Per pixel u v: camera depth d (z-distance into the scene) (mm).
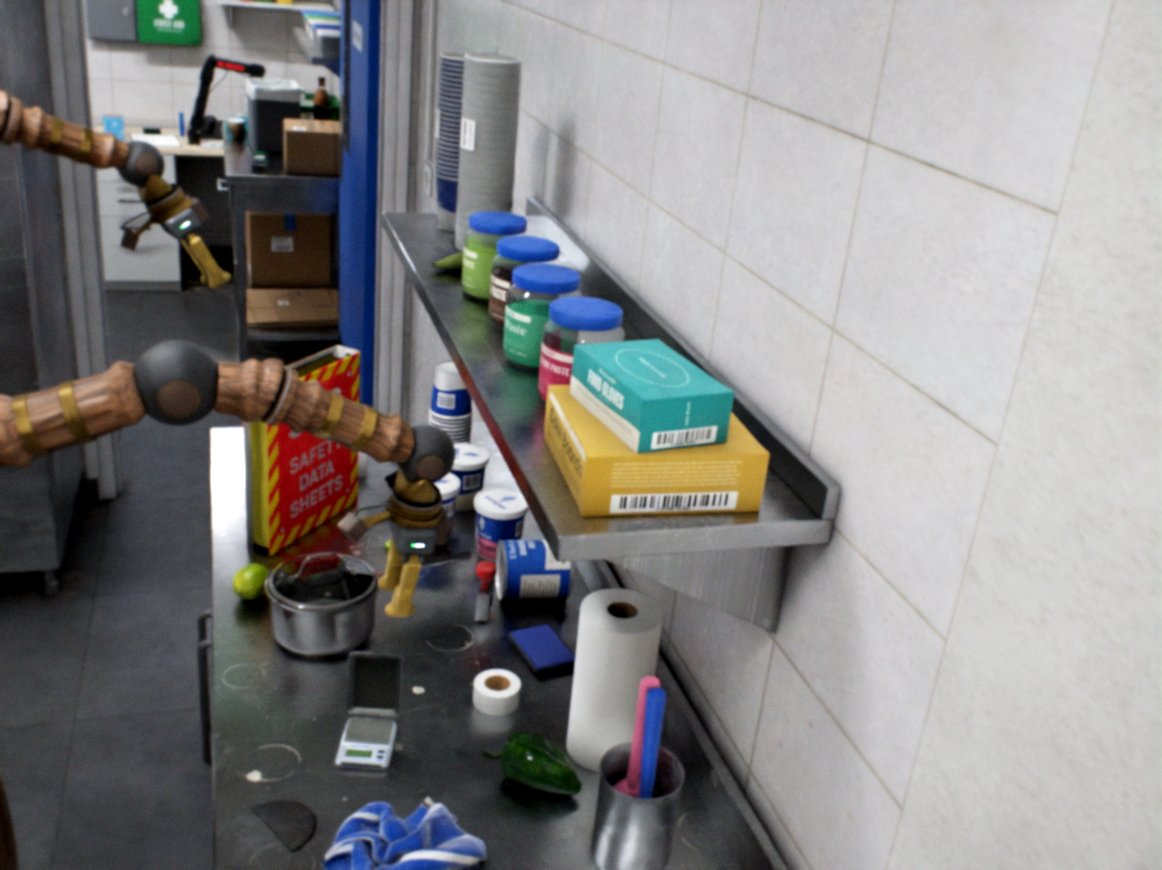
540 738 1544
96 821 2608
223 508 2153
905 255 1102
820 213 1255
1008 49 949
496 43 2660
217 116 6261
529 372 1562
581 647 1535
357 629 1761
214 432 2450
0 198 2843
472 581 2003
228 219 6503
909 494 1110
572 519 1186
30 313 2977
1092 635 880
